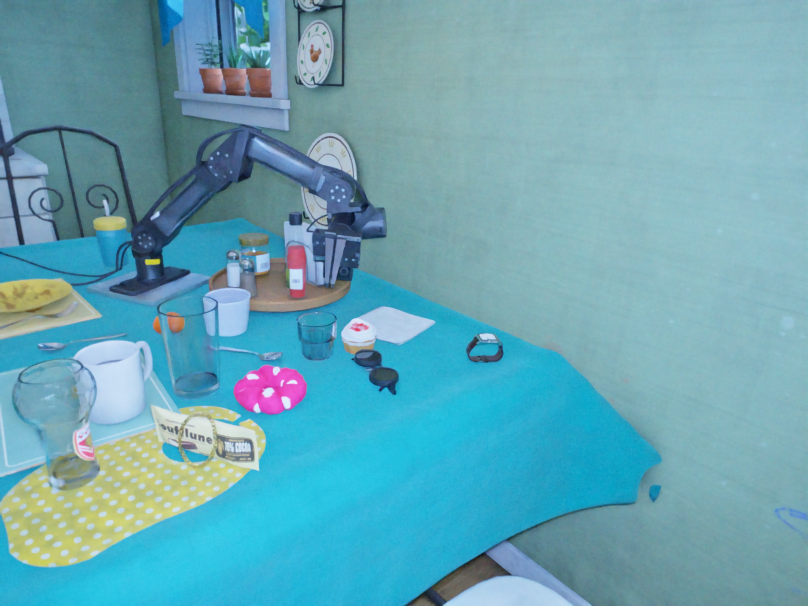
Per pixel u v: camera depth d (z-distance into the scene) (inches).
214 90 88.16
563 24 40.41
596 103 39.80
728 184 34.41
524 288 48.43
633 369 42.10
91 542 22.13
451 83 49.73
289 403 31.52
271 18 68.54
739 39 32.33
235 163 43.86
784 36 30.69
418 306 48.57
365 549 29.01
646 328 40.59
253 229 71.33
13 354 36.92
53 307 44.33
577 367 45.96
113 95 100.41
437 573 34.79
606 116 39.44
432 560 33.89
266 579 24.67
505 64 44.95
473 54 47.18
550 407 38.24
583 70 40.01
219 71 87.49
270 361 37.78
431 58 50.92
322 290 48.52
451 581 56.06
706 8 33.27
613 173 39.95
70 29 93.07
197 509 23.88
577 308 44.73
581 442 40.63
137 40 100.28
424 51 51.39
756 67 31.99
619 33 37.50
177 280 50.93
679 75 35.21
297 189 74.20
